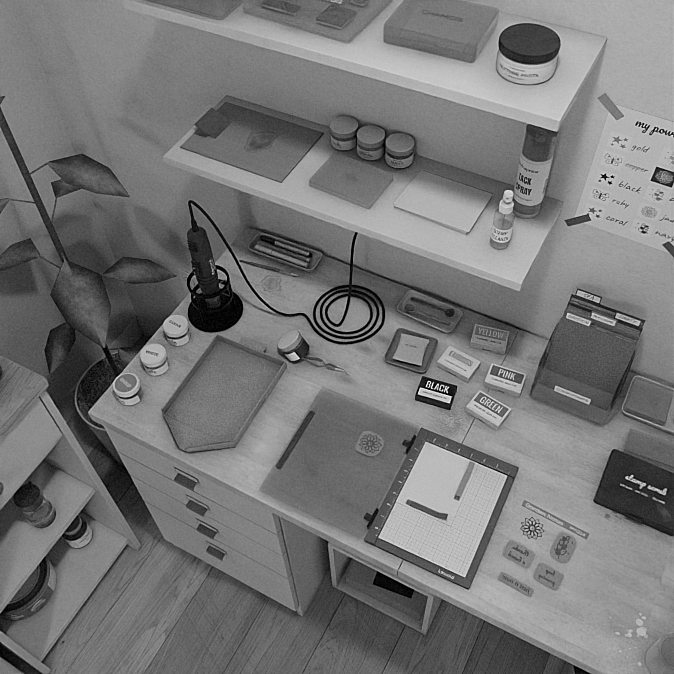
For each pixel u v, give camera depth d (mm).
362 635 1995
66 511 1827
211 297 1593
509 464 1432
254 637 2000
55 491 1860
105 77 1725
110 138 1890
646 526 1360
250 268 1773
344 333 1643
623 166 1234
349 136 1419
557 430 1486
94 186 1507
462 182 1384
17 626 1957
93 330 1617
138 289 2418
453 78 1041
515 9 1131
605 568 1316
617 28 1076
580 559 1327
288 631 2007
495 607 1282
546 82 1030
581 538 1350
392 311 1682
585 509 1384
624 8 1051
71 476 1884
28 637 1939
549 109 993
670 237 1288
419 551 1337
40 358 2204
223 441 1490
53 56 1762
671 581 1297
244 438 1498
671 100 1114
